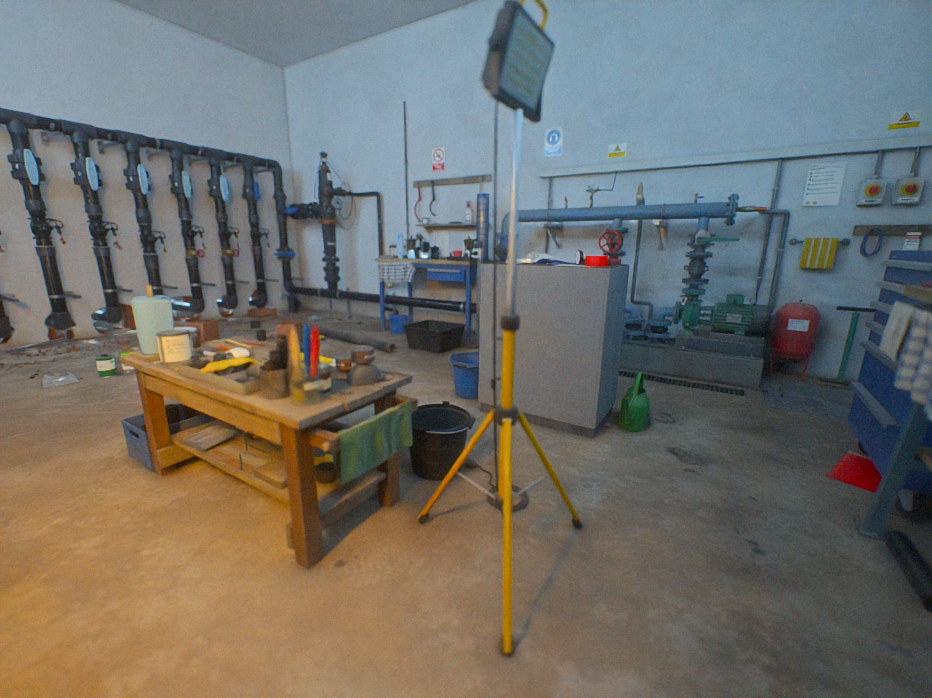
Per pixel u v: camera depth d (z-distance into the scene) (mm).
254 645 1036
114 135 4057
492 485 1713
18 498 1617
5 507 1562
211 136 5016
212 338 3675
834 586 1232
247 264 5605
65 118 3933
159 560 1309
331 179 5108
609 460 1944
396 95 4771
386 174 5077
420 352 3852
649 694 931
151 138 4319
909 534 1459
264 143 5573
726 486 1742
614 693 932
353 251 5641
